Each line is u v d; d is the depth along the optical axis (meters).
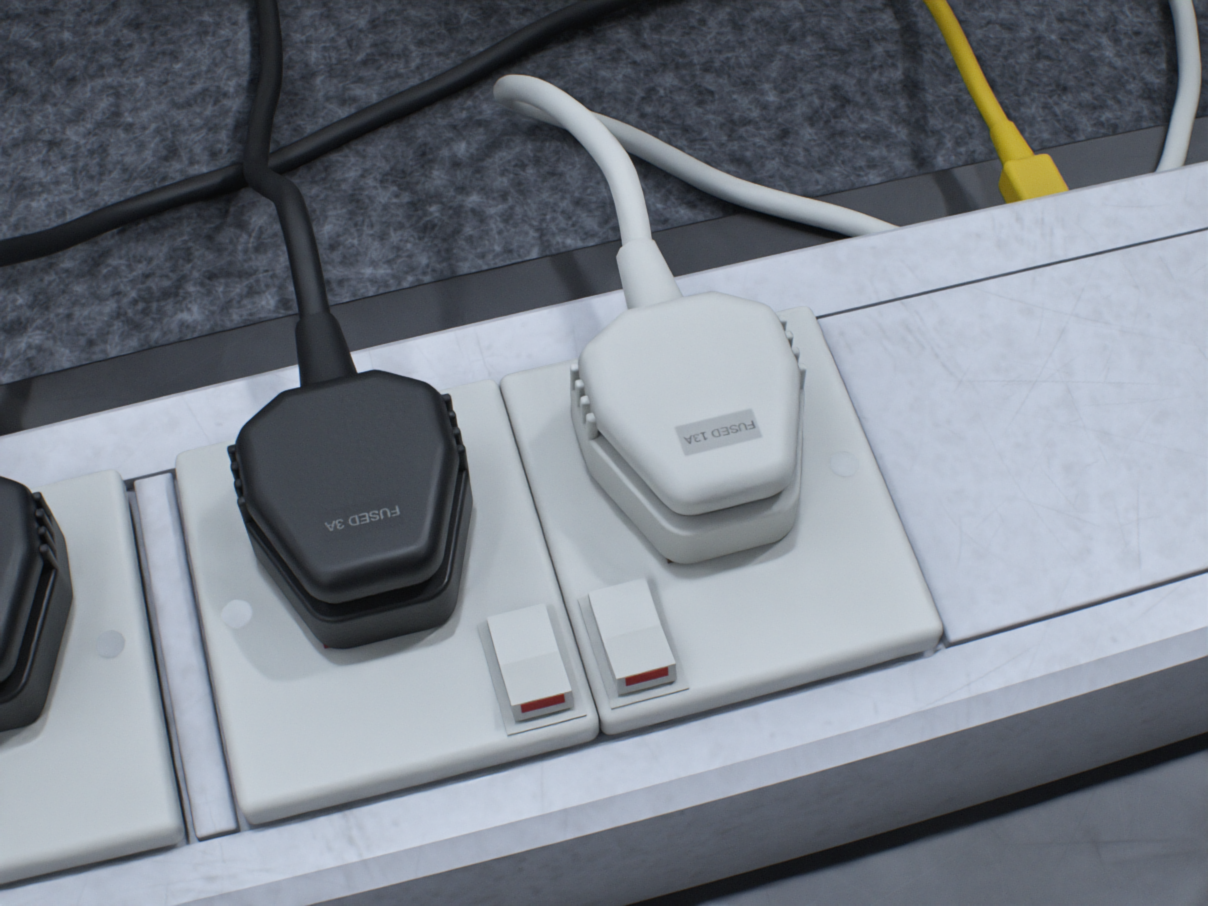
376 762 0.346
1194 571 0.376
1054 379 0.402
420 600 0.350
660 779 0.353
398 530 0.345
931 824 0.391
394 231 0.483
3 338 0.465
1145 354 0.406
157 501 0.386
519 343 0.408
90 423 0.397
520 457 0.386
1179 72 0.507
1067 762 0.390
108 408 0.450
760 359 0.365
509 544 0.372
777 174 0.493
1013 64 0.516
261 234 0.483
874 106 0.507
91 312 0.469
